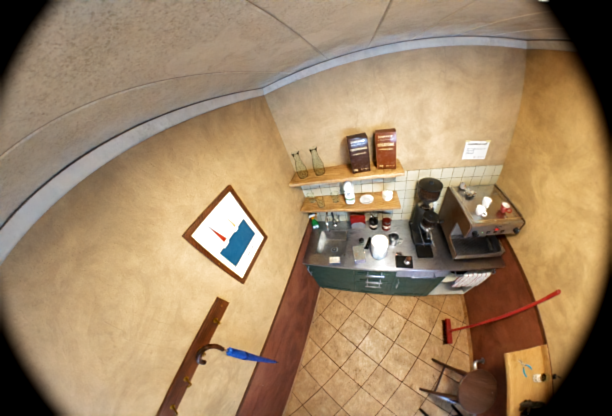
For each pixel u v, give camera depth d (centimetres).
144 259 37.5
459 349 80.9
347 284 162.3
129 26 6.5
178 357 38.3
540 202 36.2
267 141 105.7
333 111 96.8
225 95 66.0
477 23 18.6
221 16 13.5
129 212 34.8
